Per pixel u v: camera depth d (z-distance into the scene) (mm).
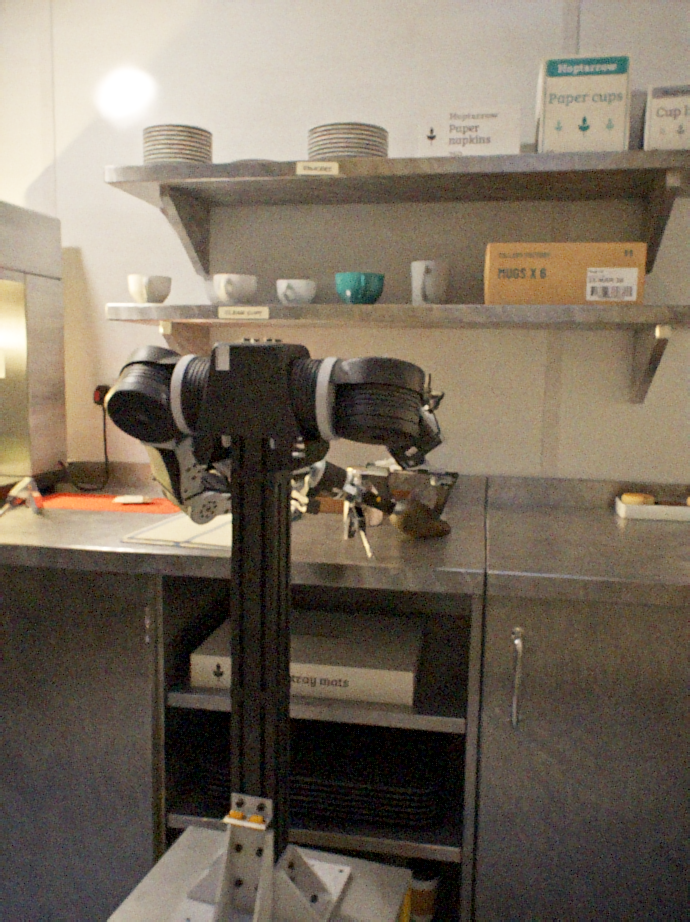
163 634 1409
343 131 1597
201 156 1698
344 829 1418
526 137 1768
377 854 1672
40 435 1858
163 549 1349
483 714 1296
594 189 1652
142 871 1441
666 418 1785
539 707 1278
